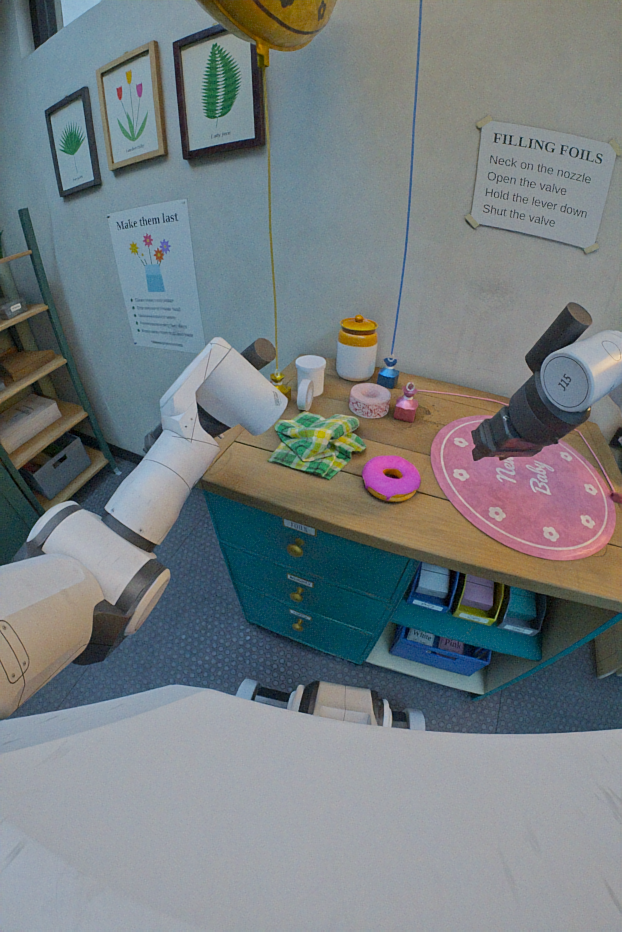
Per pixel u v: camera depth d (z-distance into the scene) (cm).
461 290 74.4
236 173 75.9
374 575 63.7
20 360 135.1
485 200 58.4
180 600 131.2
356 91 53.0
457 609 75.7
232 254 92.8
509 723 87.0
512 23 31.8
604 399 71.8
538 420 34.9
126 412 168.5
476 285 72.0
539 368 34.3
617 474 60.2
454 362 86.9
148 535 31.4
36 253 107.7
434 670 96.8
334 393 85.7
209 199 83.4
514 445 42.4
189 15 47.7
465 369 86.7
